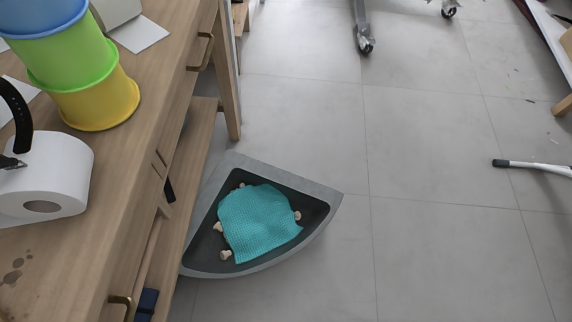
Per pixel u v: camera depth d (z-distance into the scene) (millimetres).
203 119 1073
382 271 1054
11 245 316
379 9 1798
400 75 1533
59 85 326
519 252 1111
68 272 306
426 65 1579
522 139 1369
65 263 310
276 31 1656
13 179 276
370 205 1175
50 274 305
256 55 1556
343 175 1234
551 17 1604
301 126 1346
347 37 1659
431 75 1544
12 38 270
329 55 1581
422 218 1158
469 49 1658
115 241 329
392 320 980
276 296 999
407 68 1561
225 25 835
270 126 1338
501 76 1565
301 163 1253
